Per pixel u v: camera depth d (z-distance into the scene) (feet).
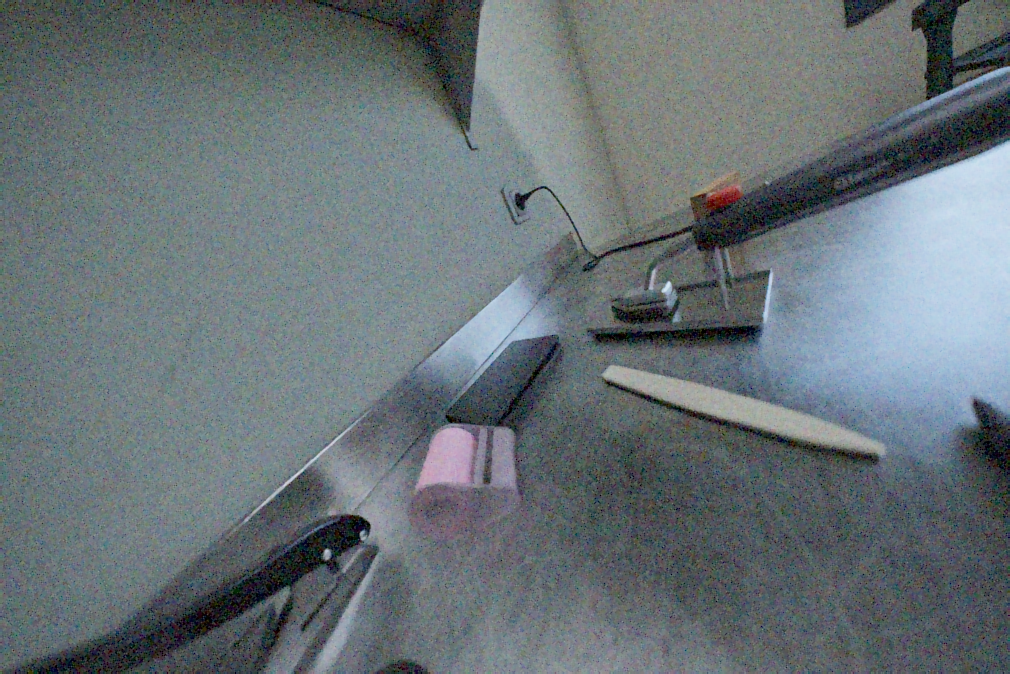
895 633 0.212
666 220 1.847
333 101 1.063
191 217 0.716
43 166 0.545
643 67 3.419
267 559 0.468
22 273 0.510
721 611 0.281
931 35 1.710
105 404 0.567
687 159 3.610
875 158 0.400
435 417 1.119
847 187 0.435
